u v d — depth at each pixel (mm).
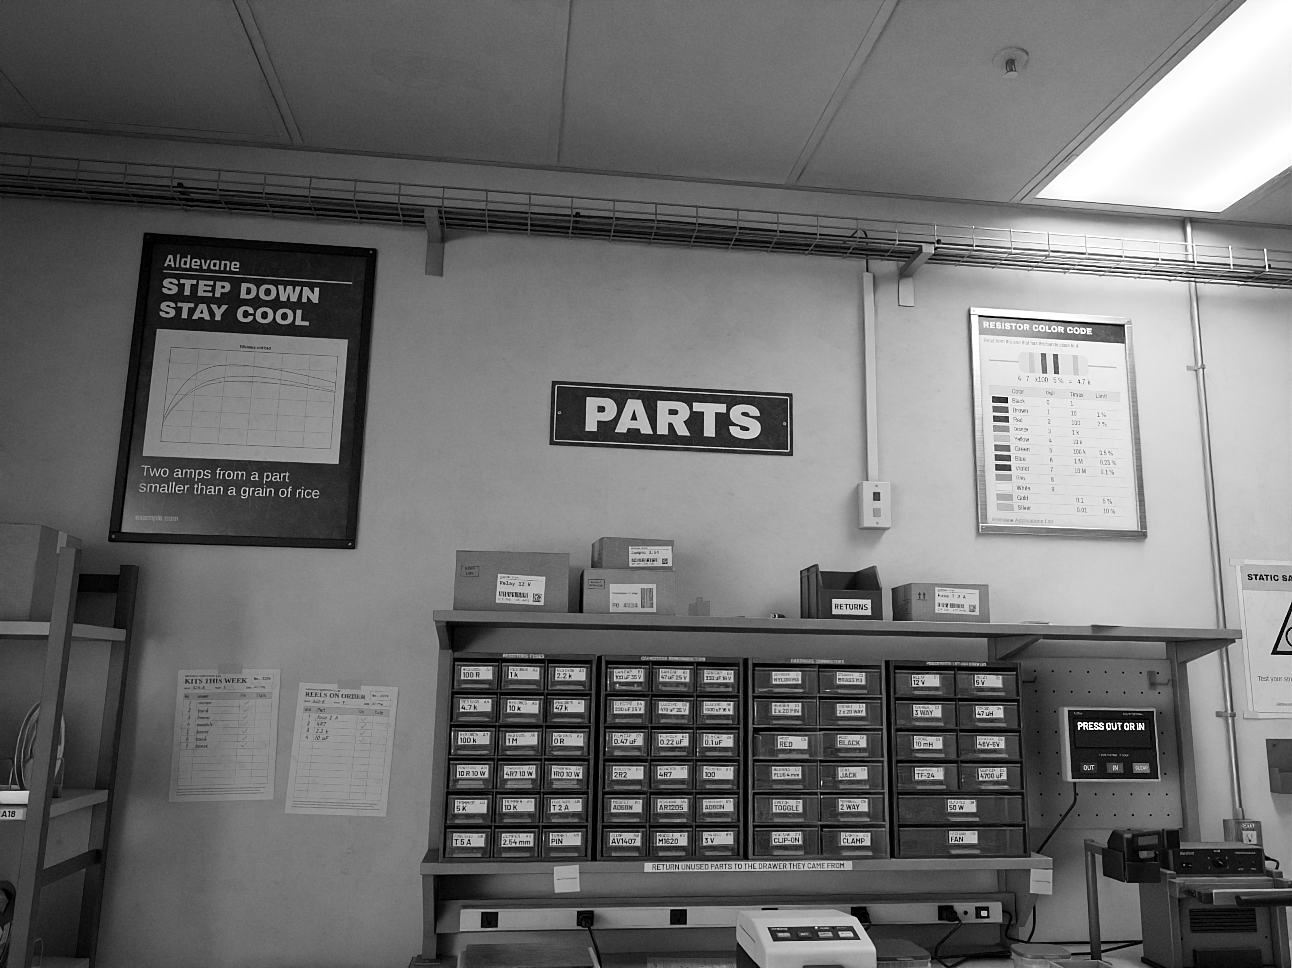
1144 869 2097
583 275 2590
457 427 2475
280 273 2481
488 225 2504
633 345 2573
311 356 2454
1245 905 2052
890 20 2020
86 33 2095
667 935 2326
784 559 2525
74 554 1966
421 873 2071
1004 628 2297
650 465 2522
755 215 2685
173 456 2368
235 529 2357
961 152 2517
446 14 2023
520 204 2453
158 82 2265
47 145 2466
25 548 2010
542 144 2510
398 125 2433
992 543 2606
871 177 2648
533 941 2286
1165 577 2654
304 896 2239
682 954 2285
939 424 2646
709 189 2680
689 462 2537
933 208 2759
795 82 2234
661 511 2505
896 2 1960
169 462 2365
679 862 2143
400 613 2377
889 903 2275
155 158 2496
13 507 2305
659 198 2657
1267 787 2586
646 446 2526
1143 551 2659
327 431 2427
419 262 2538
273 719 2296
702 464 2541
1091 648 2590
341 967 2223
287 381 2436
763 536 2528
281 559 2363
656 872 2134
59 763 2058
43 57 2179
